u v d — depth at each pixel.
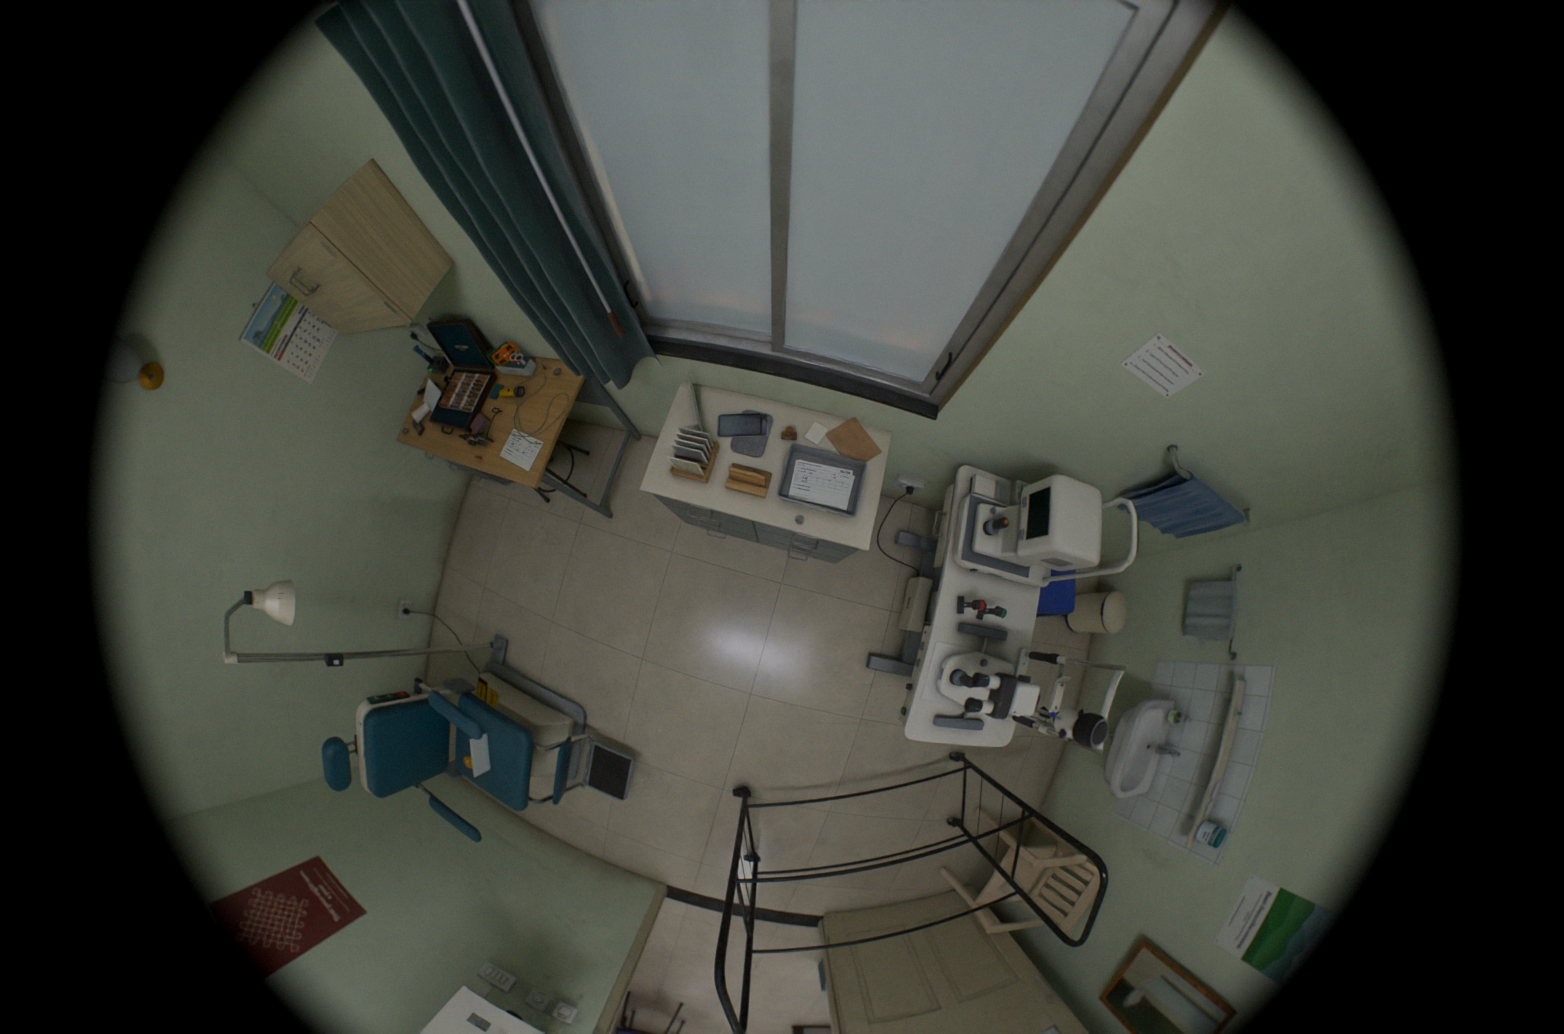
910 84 0.266
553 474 1.700
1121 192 0.246
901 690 1.783
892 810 1.626
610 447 2.059
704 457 1.183
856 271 0.720
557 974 0.558
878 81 0.276
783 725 1.748
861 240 0.629
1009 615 1.146
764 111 0.389
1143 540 1.335
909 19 0.155
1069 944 0.414
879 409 1.196
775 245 0.692
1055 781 1.570
